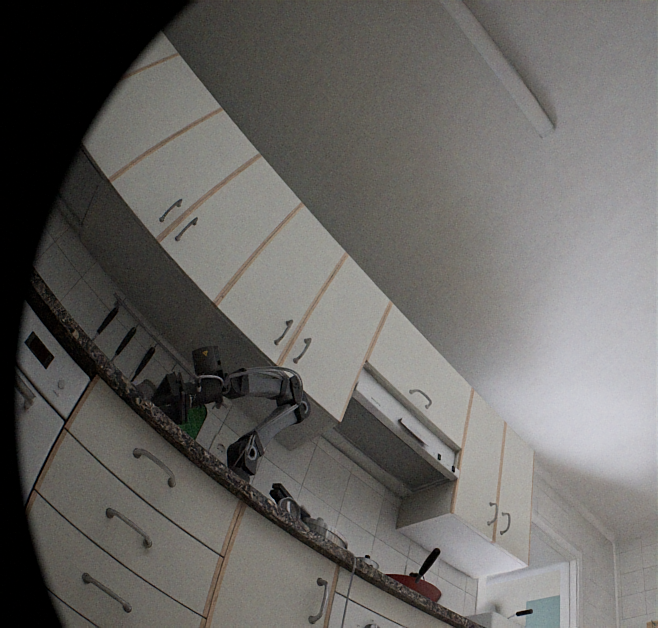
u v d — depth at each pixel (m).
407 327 2.117
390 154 1.917
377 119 1.788
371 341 1.866
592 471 3.514
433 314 2.561
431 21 1.484
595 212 2.160
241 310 1.307
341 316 1.748
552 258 2.335
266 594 0.873
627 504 3.819
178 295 1.171
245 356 1.361
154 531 0.678
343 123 1.780
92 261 1.005
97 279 1.026
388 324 2.000
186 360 1.363
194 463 0.824
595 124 1.855
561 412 3.089
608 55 1.626
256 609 0.833
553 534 3.310
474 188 2.065
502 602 4.607
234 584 0.810
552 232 2.235
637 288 2.453
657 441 3.285
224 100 1.569
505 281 2.426
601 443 3.297
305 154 1.863
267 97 1.616
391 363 1.938
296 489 1.671
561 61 1.648
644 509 3.873
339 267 1.813
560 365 2.819
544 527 3.240
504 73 1.630
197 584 0.727
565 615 3.208
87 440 0.583
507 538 2.229
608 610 3.625
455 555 2.229
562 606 3.280
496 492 2.293
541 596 4.437
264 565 0.901
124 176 0.896
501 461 2.434
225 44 1.353
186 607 0.687
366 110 1.750
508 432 2.597
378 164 1.947
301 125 1.754
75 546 0.491
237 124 1.680
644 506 3.842
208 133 1.252
